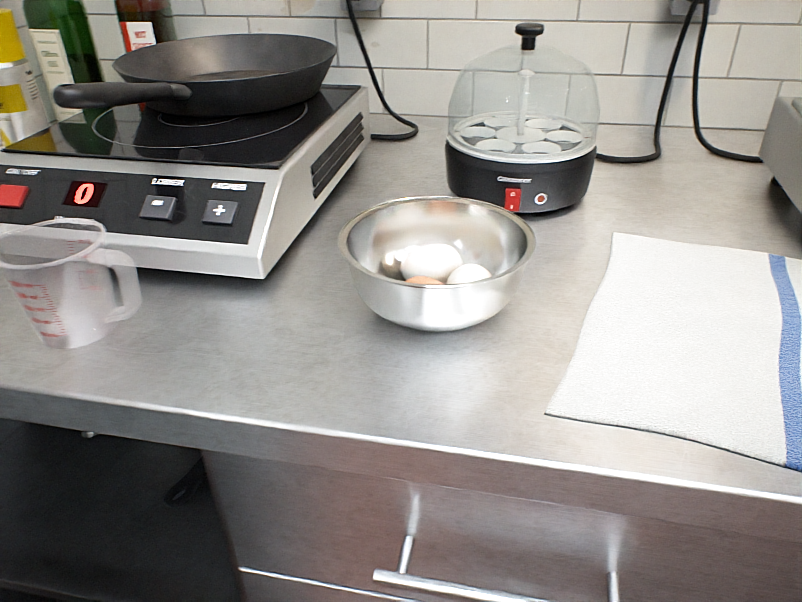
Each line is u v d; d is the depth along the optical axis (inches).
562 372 19.22
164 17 37.63
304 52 35.35
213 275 24.57
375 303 19.82
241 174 24.03
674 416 17.32
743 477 15.67
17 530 33.40
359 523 20.42
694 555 17.93
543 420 17.50
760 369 19.02
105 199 24.41
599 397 18.07
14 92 32.20
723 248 25.25
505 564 19.96
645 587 19.12
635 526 17.80
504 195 27.35
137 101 24.39
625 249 25.36
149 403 18.42
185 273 24.75
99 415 19.01
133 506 34.57
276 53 36.23
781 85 36.26
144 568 31.35
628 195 30.19
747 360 19.39
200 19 41.37
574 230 27.20
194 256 23.07
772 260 24.39
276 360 20.00
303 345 20.63
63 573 31.21
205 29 41.66
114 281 24.34
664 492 15.82
